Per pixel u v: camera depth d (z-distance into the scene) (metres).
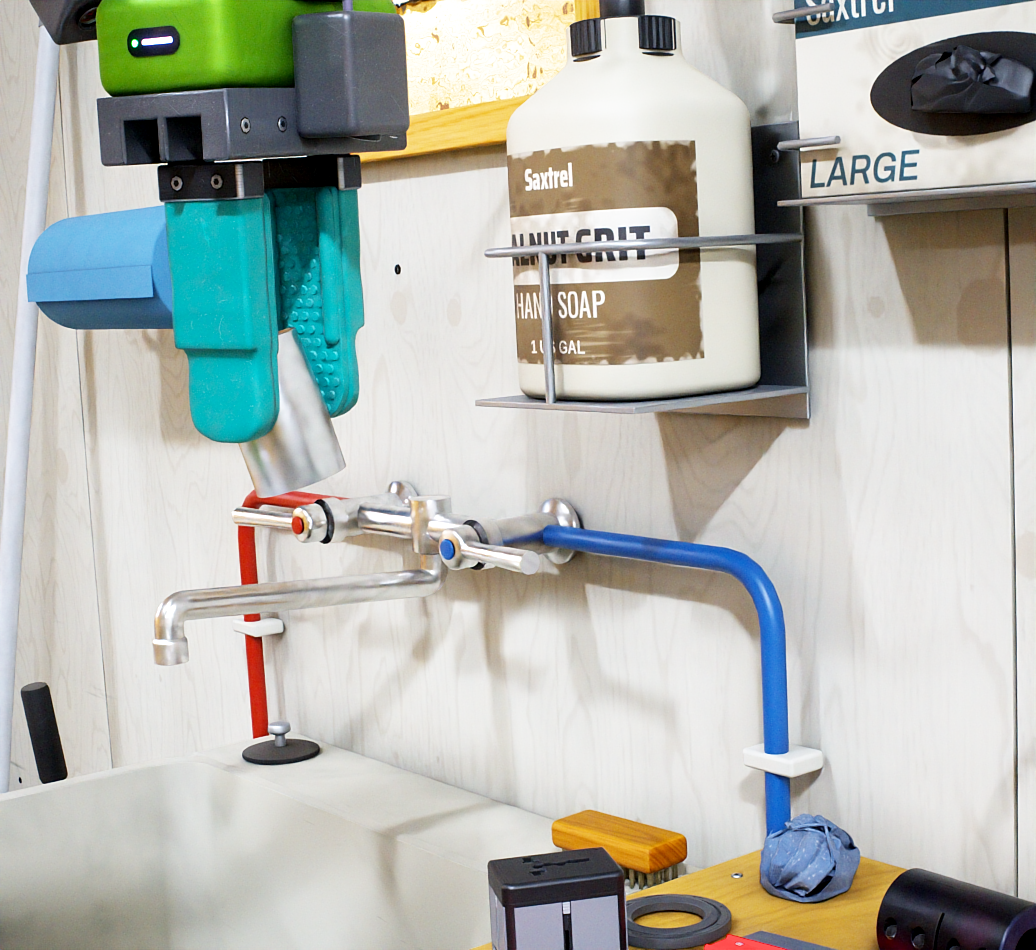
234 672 1.725
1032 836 0.995
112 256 1.519
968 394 0.998
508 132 1.079
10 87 2.001
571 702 1.314
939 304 1.007
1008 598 0.992
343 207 0.562
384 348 1.456
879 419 1.052
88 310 1.595
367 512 1.397
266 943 1.469
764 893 1.040
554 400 1.055
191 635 1.789
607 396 1.034
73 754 2.068
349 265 0.567
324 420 0.557
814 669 1.117
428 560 1.340
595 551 1.226
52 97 1.835
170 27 0.495
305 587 1.271
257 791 1.467
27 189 1.835
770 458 1.127
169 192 0.526
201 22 0.491
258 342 0.527
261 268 0.526
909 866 1.071
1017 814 1.007
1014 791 1.004
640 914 1.011
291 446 0.550
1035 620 0.978
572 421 1.277
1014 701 0.998
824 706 1.113
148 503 1.832
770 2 1.082
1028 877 1.000
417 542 1.337
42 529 2.063
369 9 0.551
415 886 1.290
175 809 1.543
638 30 1.044
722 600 1.176
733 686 1.176
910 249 1.019
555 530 1.258
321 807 1.391
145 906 1.527
